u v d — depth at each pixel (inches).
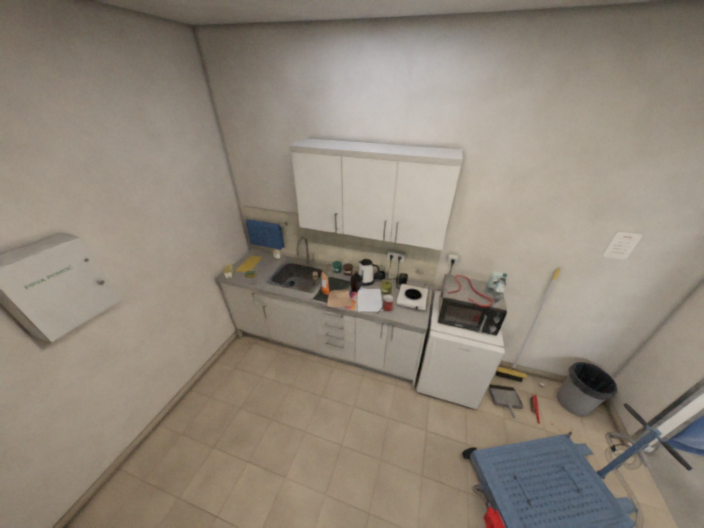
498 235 84.01
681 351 76.07
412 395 100.78
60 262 55.45
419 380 96.31
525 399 100.34
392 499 75.50
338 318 94.57
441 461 83.28
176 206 83.69
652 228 71.00
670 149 62.01
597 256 78.61
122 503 74.26
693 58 54.14
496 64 63.15
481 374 85.03
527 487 72.75
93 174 62.73
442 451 85.55
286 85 79.63
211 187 95.05
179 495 75.70
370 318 89.63
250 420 92.49
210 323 106.40
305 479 78.97
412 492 76.87
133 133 69.01
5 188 50.78
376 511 73.35
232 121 90.94
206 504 74.15
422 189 71.08
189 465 81.55
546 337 98.42
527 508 69.18
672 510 75.12
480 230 84.89
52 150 55.72
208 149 91.11
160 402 91.15
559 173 70.67
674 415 76.41
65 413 66.14
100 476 76.83
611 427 92.77
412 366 96.13
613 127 62.87
